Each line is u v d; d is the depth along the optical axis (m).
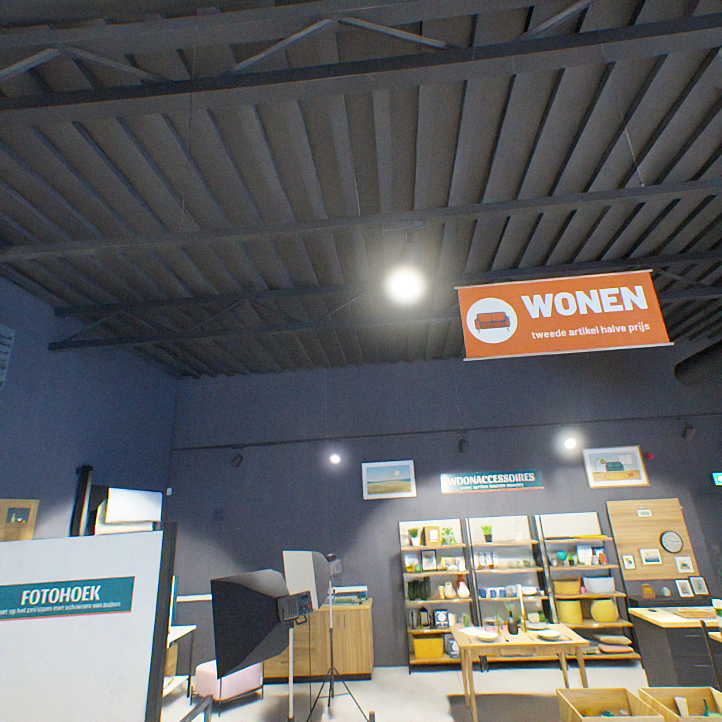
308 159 3.418
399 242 4.636
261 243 4.404
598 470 7.257
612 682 5.686
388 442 7.669
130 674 2.660
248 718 5.207
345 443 7.721
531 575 6.867
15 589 2.859
